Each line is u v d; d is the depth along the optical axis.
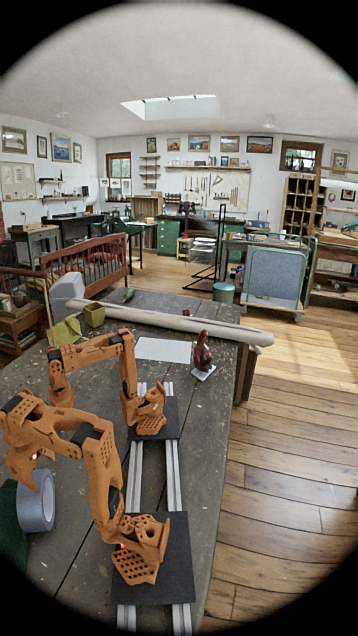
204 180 6.221
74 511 0.482
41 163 4.992
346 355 2.532
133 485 0.520
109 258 3.758
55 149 5.277
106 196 7.331
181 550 0.403
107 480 0.327
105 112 4.504
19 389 0.796
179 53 2.456
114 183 6.481
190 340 1.129
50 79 2.895
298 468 1.411
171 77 3.072
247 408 1.860
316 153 5.426
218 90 3.411
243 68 2.682
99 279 3.336
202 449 0.638
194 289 4.151
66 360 0.457
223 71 2.818
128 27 1.945
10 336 2.283
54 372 0.449
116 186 6.537
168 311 1.407
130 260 4.794
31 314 2.198
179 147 6.172
